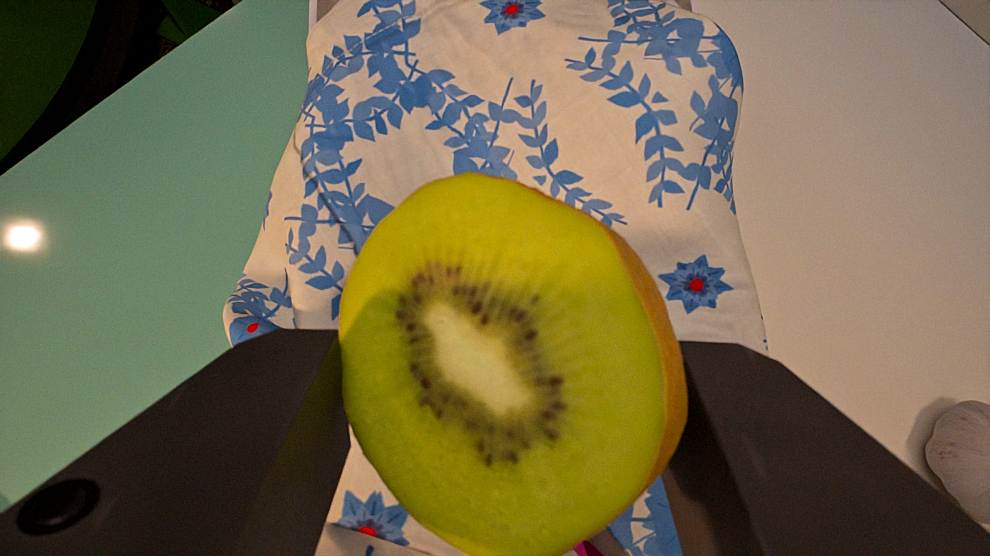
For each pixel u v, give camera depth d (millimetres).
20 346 331
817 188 379
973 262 374
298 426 83
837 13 410
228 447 77
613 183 223
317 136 240
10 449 318
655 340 76
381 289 102
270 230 261
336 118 241
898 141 390
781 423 83
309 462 88
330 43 248
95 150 358
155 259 346
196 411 83
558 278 84
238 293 253
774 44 401
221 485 71
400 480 96
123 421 325
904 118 394
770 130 386
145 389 329
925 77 402
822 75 398
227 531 65
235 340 223
